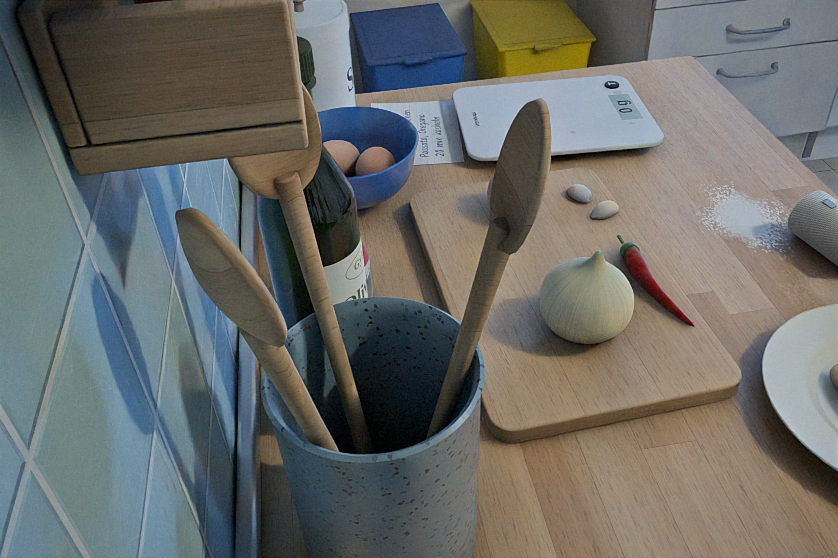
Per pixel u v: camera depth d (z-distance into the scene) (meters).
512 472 0.554
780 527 0.512
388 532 0.417
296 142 0.291
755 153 0.860
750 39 2.111
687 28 2.060
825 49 2.169
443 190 0.802
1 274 0.216
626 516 0.523
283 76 0.274
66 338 0.258
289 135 0.289
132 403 0.323
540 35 2.255
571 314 0.593
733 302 0.678
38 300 0.239
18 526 0.205
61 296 0.259
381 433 0.533
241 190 0.830
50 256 0.254
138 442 0.324
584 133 0.873
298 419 0.369
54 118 0.277
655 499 0.532
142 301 0.361
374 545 0.425
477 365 0.417
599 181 0.802
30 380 0.225
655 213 0.783
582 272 0.596
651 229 0.763
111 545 0.274
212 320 0.541
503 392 0.590
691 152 0.867
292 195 0.402
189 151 0.286
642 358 0.610
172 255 0.440
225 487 0.503
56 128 0.277
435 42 2.250
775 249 0.731
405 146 0.825
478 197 0.790
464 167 0.864
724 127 0.905
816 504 0.524
